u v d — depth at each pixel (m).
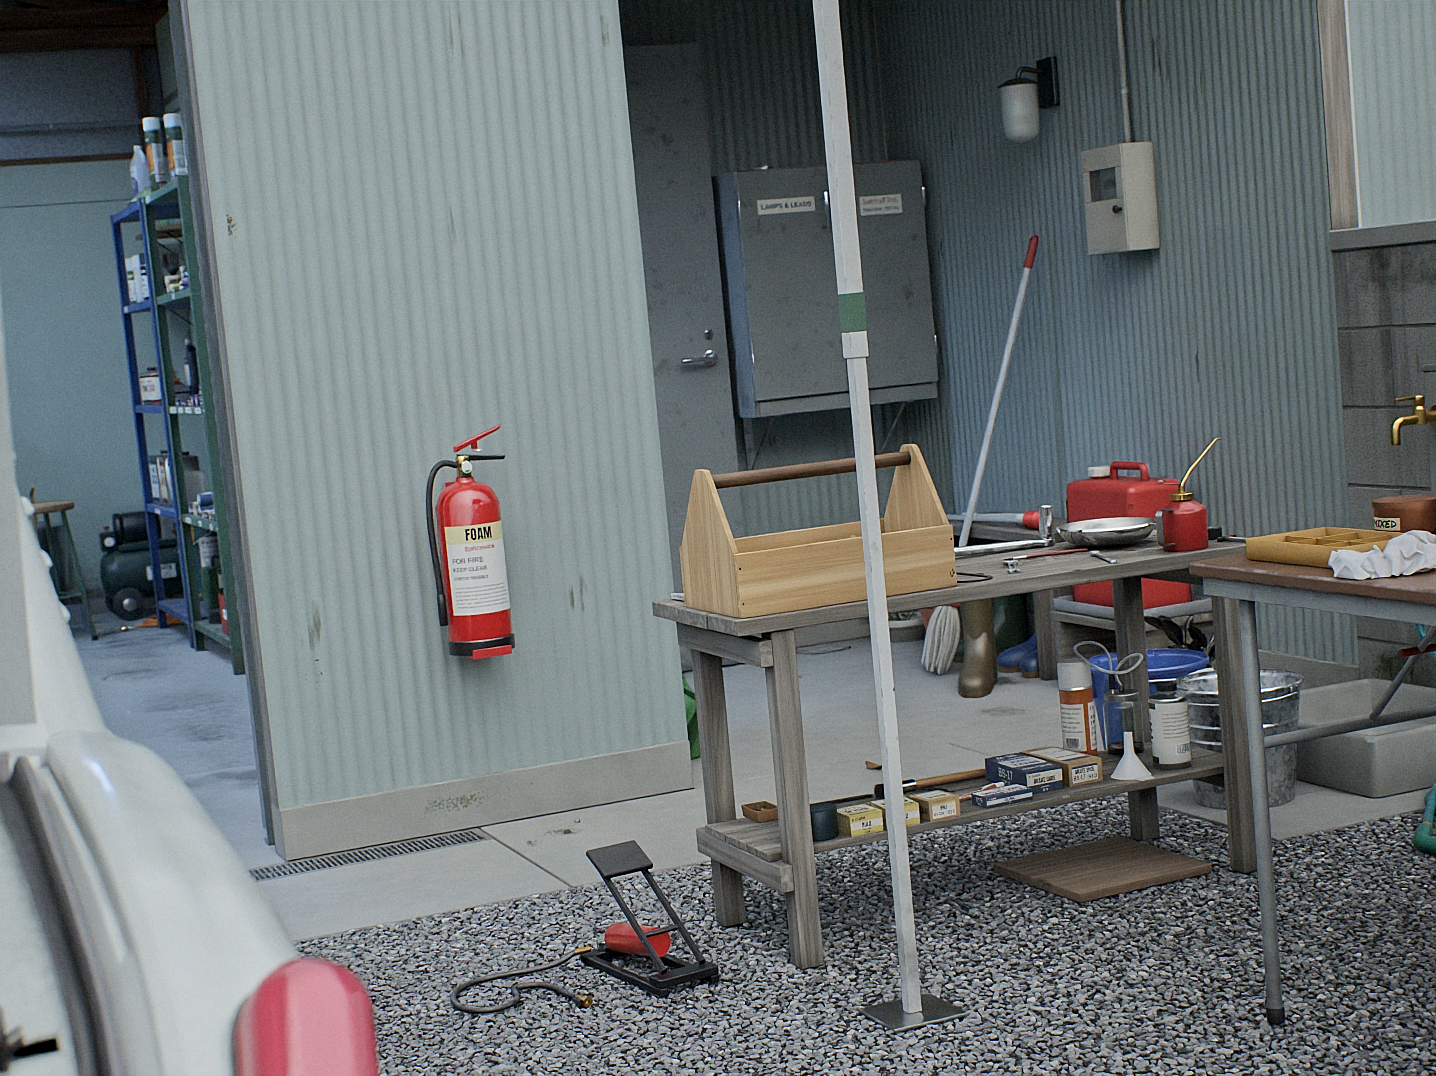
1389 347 5.246
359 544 5.024
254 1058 1.116
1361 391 5.359
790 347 7.047
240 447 4.910
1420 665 5.283
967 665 6.308
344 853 5.021
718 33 7.224
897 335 7.192
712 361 7.091
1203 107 5.814
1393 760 4.644
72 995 1.189
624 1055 3.455
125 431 10.550
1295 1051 3.199
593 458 5.226
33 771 1.477
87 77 10.478
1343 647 5.549
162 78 10.491
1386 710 5.225
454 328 5.079
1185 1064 3.197
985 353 7.031
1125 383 6.310
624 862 3.913
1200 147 5.844
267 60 4.888
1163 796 4.836
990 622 6.366
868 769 5.400
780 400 7.064
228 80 4.852
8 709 1.536
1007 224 6.810
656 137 6.986
